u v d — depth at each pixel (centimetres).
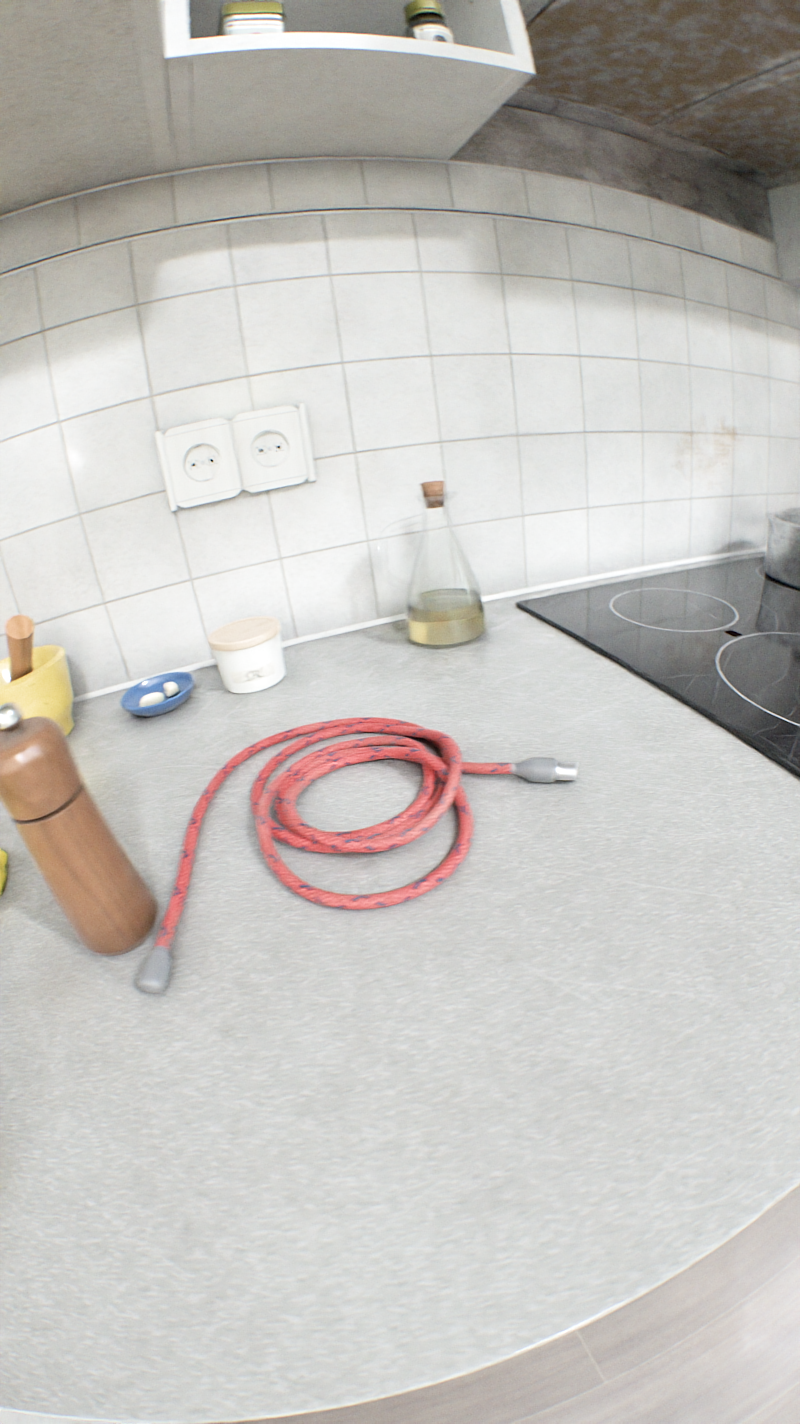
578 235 48.7
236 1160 15.0
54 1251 10.6
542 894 25.5
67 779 21.0
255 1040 19.8
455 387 54.0
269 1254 11.8
